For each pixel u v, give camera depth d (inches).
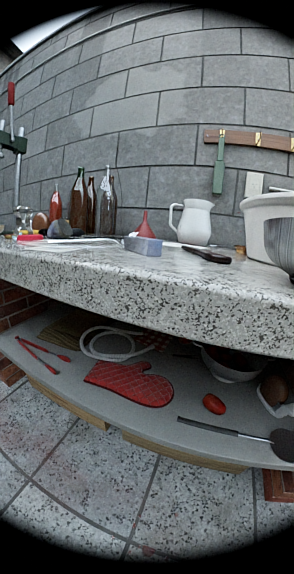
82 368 21.62
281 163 21.01
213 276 5.26
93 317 33.54
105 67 23.87
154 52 20.15
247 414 16.04
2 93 34.40
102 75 24.74
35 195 39.80
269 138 20.07
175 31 17.10
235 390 19.77
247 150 22.30
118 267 5.24
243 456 11.34
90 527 9.53
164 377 21.16
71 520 9.82
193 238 22.83
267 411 16.10
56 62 26.08
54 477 14.30
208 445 12.81
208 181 26.09
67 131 31.55
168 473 17.22
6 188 43.85
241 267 8.01
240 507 11.88
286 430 13.03
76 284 5.83
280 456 10.46
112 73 24.11
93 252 7.81
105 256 6.95
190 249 12.10
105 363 22.02
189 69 19.98
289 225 4.42
